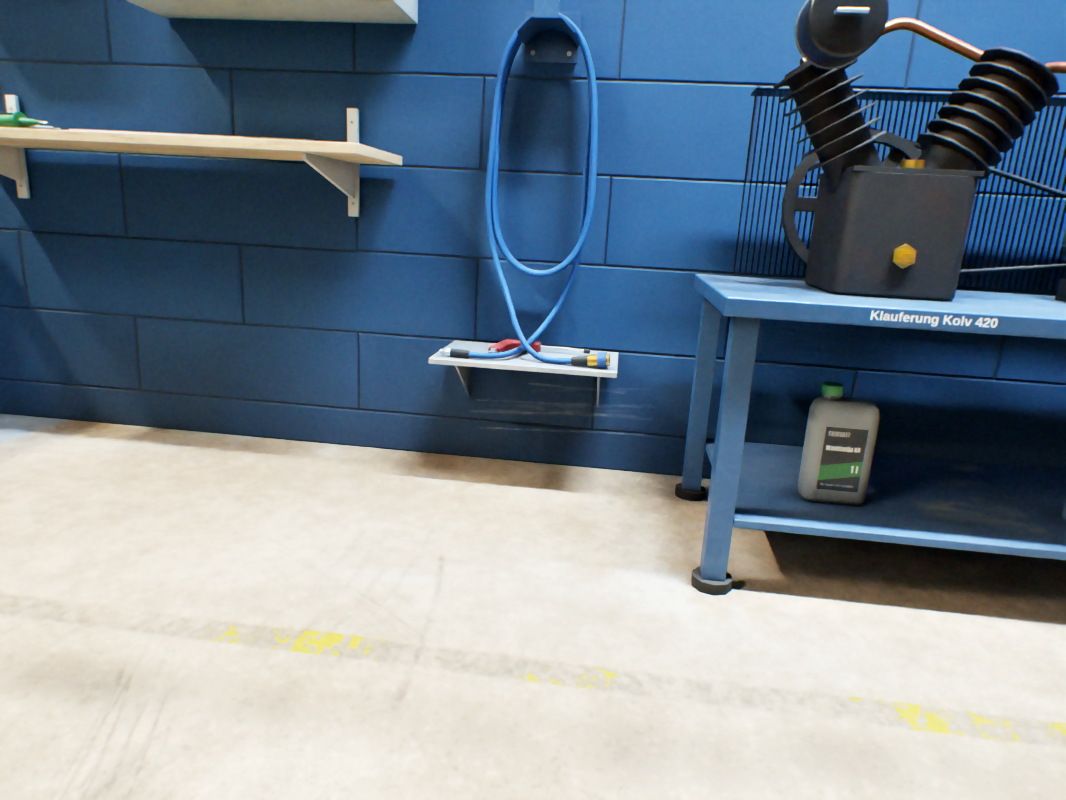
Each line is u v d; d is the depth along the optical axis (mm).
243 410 1850
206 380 1842
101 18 1647
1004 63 1140
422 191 1652
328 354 1782
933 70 1461
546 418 1751
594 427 1741
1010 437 1623
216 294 1780
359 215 1674
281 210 1705
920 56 1457
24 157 1743
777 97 1509
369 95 1614
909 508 1252
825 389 1221
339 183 1565
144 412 1888
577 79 1553
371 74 1602
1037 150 1473
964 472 1464
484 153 1614
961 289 1558
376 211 1677
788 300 1052
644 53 1521
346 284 1731
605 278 1649
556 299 1675
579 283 1659
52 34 1670
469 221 1656
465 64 1572
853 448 1220
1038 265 1395
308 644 994
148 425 1896
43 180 1762
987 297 1318
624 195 1598
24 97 1716
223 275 1765
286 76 1626
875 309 1036
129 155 1719
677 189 1581
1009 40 1431
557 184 1610
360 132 1637
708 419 1554
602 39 1524
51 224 1789
